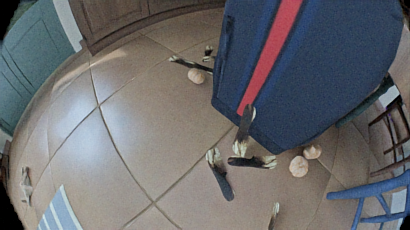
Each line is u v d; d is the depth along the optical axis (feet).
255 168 0.934
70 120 0.951
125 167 0.835
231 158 0.961
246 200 0.791
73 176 0.635
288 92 0.531
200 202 0.770
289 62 0.434
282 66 0.471
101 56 1.677
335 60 0.276
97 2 0.995
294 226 0.624
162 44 1.821
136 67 1.482
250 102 0.777
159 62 1.550
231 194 0.806
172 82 1.359
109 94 1.214
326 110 0.412
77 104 1.088
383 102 1.520
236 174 0.904
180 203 0.751
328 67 0.313
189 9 2.814
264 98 0.671
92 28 1.294
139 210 0.665
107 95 1.204
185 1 2.448
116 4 1.340
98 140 0.909
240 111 0.920
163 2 2.095
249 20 0.424
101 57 1.658
